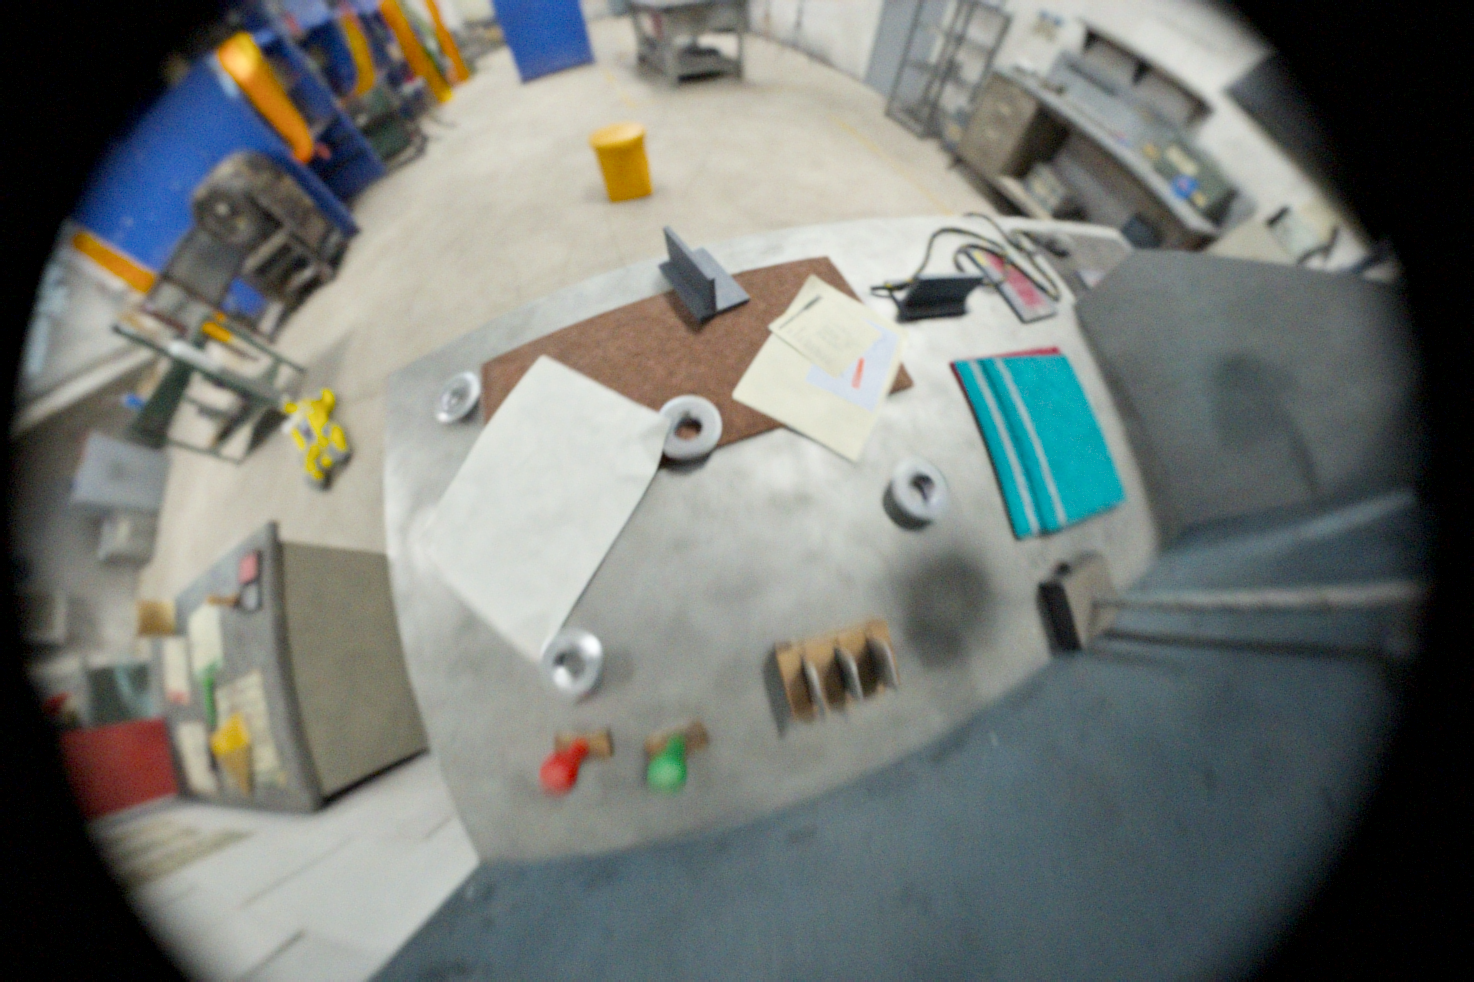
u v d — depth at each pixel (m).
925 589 0.297
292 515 1.239
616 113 2.106
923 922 0.101
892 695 0.275
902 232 0.414
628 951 0.126
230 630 0.394
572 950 0.126
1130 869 0.065
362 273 1.694
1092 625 0.248
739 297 0.358
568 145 1.954
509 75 2.941
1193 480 0.282
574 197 1.723
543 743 0.265
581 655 0.268
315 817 0.318
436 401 0.331
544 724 0.270
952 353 0.359
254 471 1.315
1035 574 0.297
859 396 0.335
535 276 1.538
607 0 3.696
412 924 0.143
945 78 1.420
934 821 0.169
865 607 0.294
